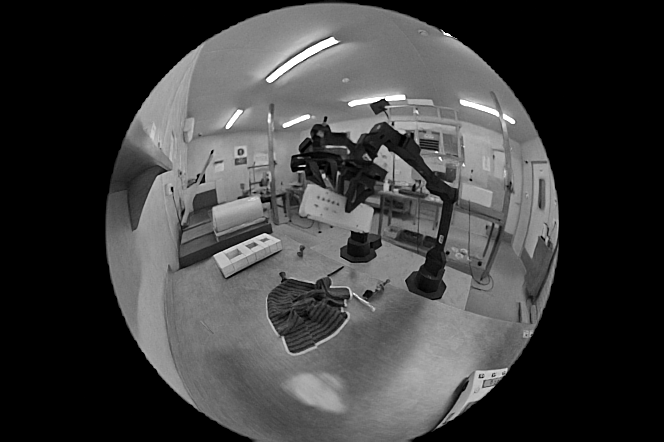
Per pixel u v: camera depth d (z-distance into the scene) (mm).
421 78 1035
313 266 602
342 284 506
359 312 392
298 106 2579
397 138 308
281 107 2489
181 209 1335
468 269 1500
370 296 427
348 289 478
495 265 1391
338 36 499
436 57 434
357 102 2364
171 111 349
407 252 899
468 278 588
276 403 131
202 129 2209
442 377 144
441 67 578
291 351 272
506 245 1811
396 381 182
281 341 298
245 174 4243
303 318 367
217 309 351
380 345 285
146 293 139
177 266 608
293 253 690
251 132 3882
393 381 184
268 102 2088
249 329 315
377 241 962
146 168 143
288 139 4975
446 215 480
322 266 602
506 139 578
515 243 1551
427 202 1521
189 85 478
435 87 1121
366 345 291
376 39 480
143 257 190
